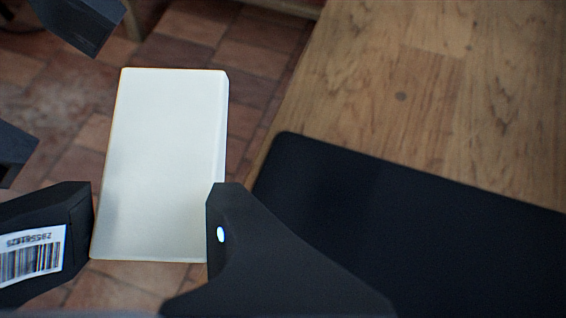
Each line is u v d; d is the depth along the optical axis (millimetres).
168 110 168
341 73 424
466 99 408
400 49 439
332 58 433
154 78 173
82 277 1116
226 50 1510
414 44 443
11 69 1465
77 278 1117
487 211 347
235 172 1272
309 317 80
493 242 334
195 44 1524
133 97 170
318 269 96
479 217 344
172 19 1586
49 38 1538
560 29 453
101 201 156
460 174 368
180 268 1127
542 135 387
